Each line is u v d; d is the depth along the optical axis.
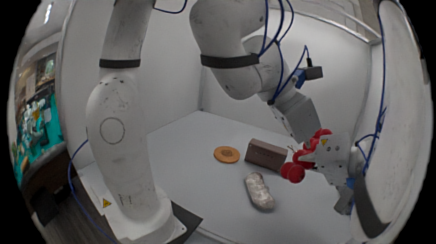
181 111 0.815
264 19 0.171
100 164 0.120
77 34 0.192
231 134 0.724
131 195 0.147
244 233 0.268
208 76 0.884
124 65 0.189
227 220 0.303
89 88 0.311
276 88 0.224
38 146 0.262
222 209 0.334
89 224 0.561
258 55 0.184
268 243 0.236
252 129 0.806
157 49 0.528
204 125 0.776
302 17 0.545
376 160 0.055
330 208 0.308
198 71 0.850
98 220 0.671
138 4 0.154
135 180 0.148
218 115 0.930
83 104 0.302
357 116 0.547
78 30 0.188
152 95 0.588
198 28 0.157
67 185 0.699
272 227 0.281
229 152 0.565
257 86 0.215
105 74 0.177
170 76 0.655
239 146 0.633
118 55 0.183
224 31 0.151
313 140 0.308
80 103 0.290
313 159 0.244
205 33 0.158
